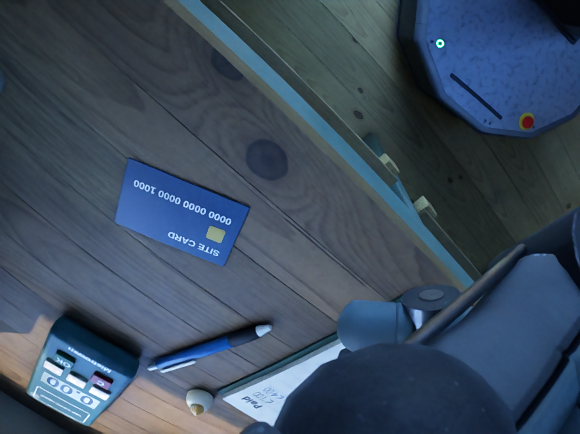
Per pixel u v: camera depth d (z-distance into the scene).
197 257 0.256
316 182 0.227
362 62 1.026
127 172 0.222
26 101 0.197
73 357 0.283
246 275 0.264
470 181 1.214
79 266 0.263
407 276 0.265
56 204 0.235
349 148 0.321
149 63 0.190
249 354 0.309
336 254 0.254
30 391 0.324
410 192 1.236
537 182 1.213
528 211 1.274
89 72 0.191
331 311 0.282
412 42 0.793
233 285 0.269
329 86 1.062
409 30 0.801
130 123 0.207
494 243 1.345
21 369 0.346
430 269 0.262
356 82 1.056
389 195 0.322
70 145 0.213
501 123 0.846
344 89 1.066
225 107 0.204
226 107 0.204
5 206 0.236
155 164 0.221
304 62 1.027
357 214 0.239
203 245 0.249
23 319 0.299
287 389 0.320
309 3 0.944
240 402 0.334
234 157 0.219
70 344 0.276
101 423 0.396
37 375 0.305
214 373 0.325
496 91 0.807
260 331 0.281
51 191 0.230
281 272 0.262
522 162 1.175
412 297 0.097
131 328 0.296
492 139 1.137
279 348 0.305
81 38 0.181
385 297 0.275
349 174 0.230
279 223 0.242
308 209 0.237
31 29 0.175
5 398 0.380
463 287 0.297
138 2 0.173
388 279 0.266
